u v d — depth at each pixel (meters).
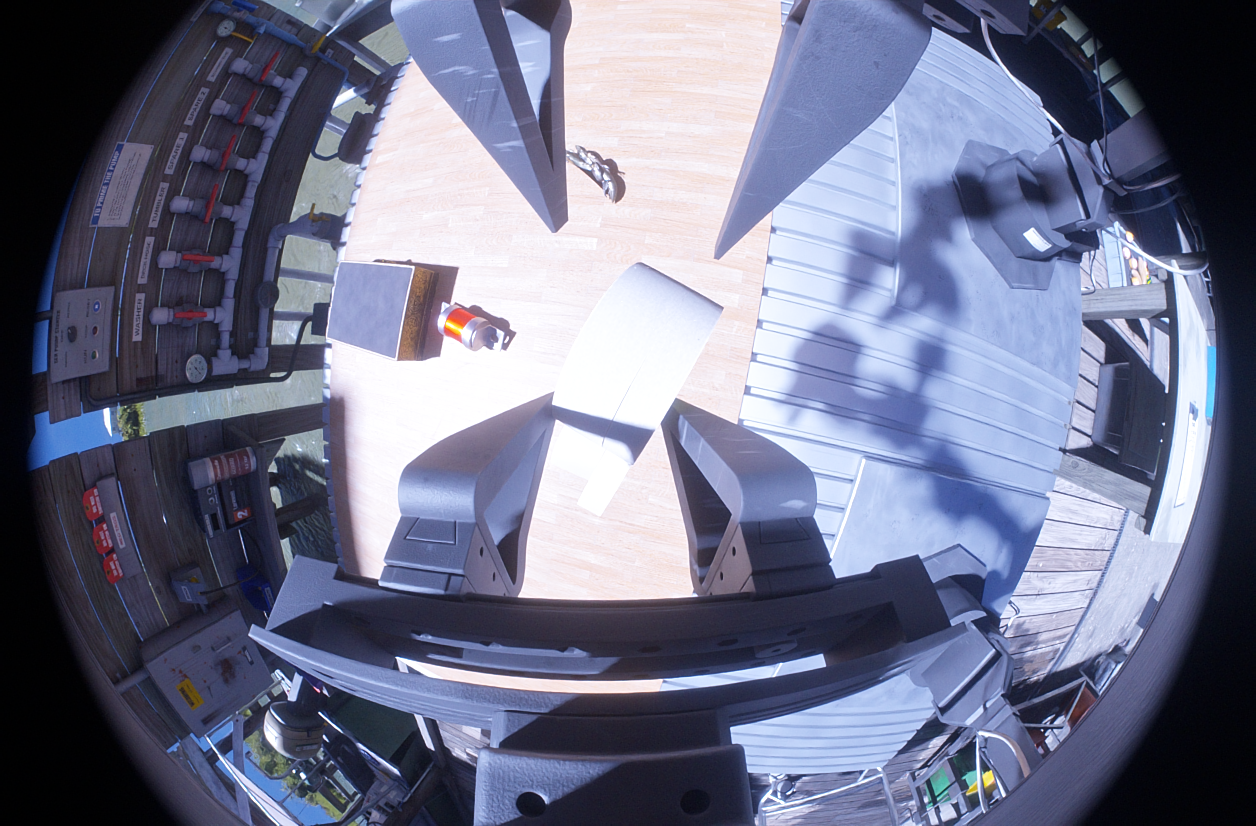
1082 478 0.553
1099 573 0.812
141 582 0.261
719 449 0.089
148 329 0.304
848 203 0.310
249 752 1.103
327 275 0.922
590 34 0.319
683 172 0.339
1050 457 0.283
